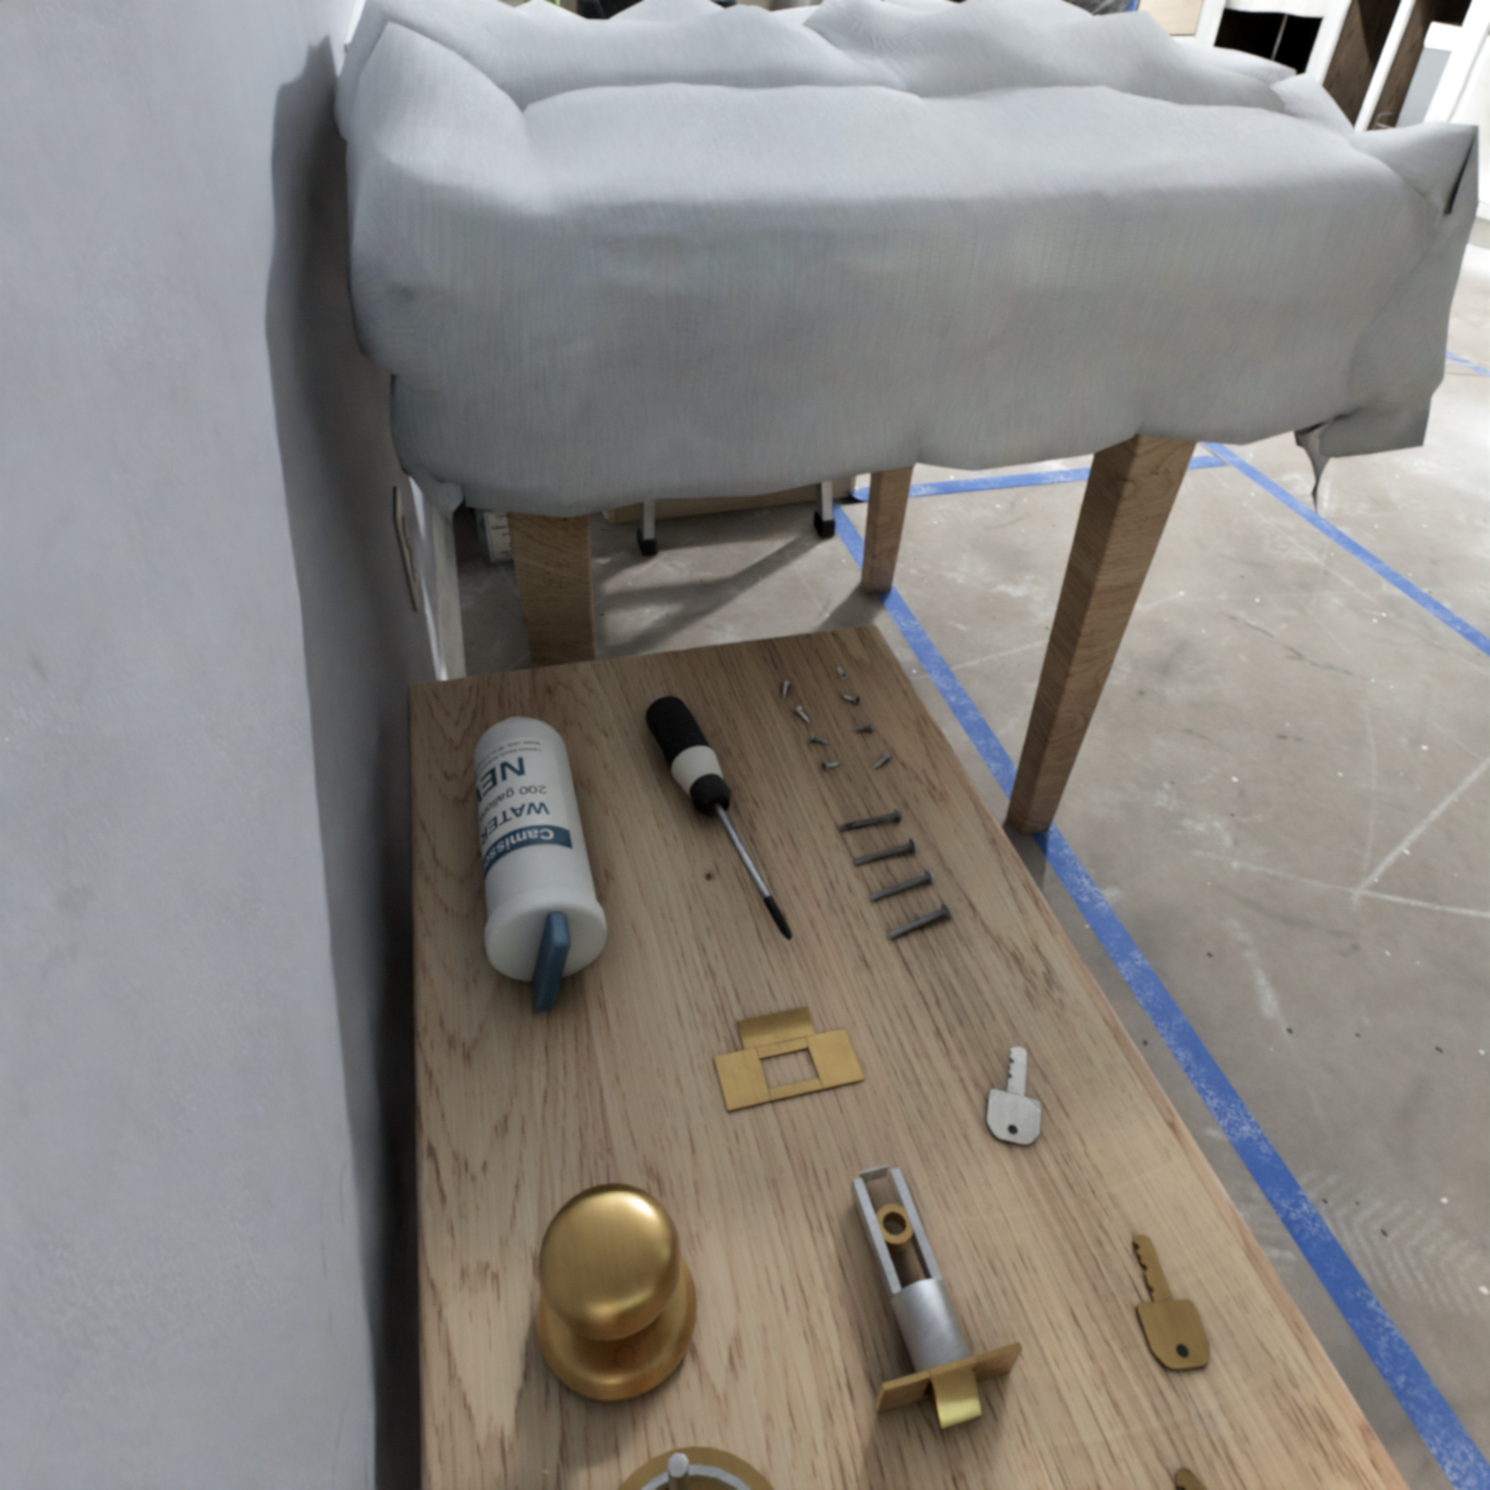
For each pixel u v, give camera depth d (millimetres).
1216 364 766
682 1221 442
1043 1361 405
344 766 544
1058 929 570
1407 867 1241
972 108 749
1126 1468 379
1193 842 1261
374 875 587
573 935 513
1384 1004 1088
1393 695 1503
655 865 597
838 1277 426
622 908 572
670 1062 500
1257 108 817
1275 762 1380
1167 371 765
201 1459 235
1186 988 1095
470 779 647
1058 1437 385
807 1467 376
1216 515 1909
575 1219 371
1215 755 1387
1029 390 735
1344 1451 385
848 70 767
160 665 287
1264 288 720
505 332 603
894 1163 465
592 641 891
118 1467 197
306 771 451
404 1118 565
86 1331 193
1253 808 1311
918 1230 427
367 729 642
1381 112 3675
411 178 564
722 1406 390
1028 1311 419
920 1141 473
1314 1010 1079
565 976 534
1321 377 799
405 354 602
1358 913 1183
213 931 298
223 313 426
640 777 653
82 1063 207
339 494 674
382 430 1031
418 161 575
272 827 380
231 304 443
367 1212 440
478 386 624
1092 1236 443
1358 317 769
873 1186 456
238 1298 273
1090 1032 520
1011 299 675
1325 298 741
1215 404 788
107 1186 210
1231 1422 391
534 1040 507
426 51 652
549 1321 398
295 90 759
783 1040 509
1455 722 1459
